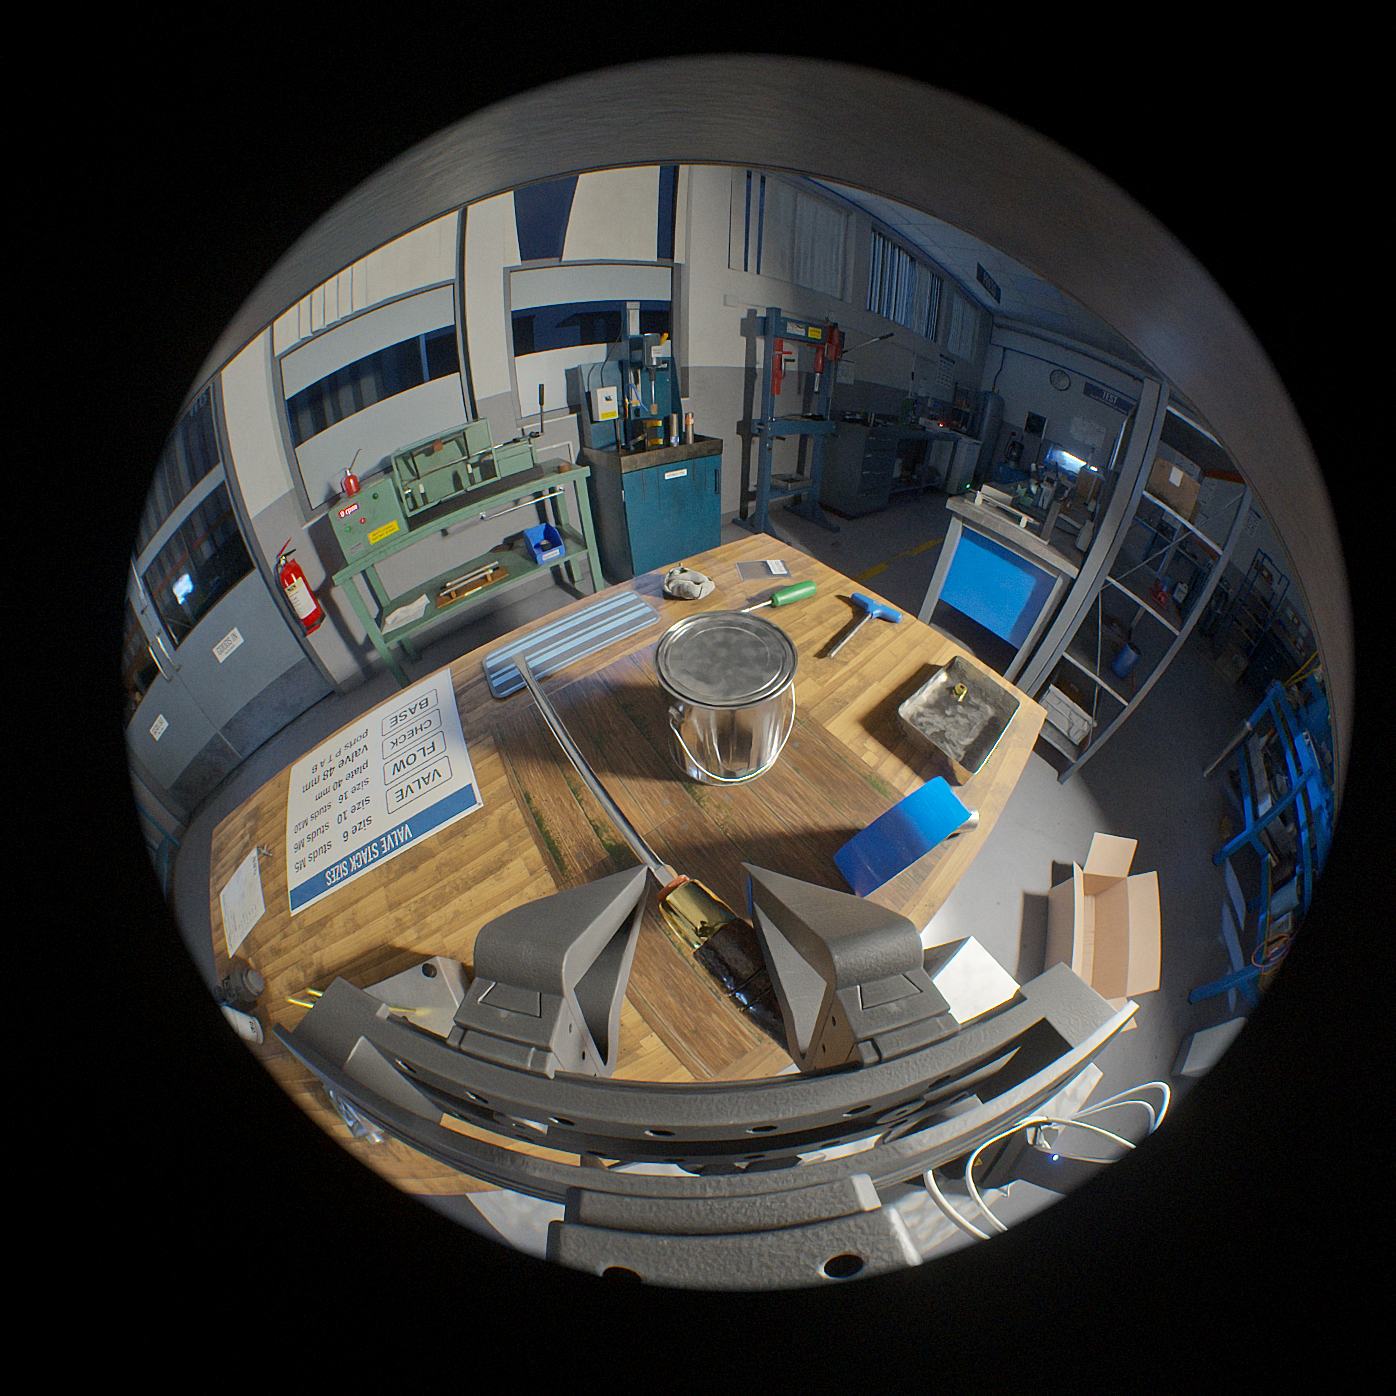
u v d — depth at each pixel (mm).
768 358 1896
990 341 3619
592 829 380
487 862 333
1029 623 1278
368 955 206
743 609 646
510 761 431
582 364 1508
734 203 1161
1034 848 1115
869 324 2455
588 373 1565
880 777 439
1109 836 835
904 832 264
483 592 1512
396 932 242
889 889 338
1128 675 1061
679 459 1776
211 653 622
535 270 1034
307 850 260
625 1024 235
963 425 4348
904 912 319
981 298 2799
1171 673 1946
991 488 1292
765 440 2304
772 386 2013
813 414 2388
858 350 2610
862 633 639
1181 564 2830
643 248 1212
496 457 1309
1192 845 881
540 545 1750
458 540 1694
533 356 1416
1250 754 784
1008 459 4448
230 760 847
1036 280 1538
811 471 2835
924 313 2734
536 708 497
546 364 1497
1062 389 3229
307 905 206
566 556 1731
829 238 1645
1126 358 1946
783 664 376
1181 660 2115
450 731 452
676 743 407
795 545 2758
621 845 370
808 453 3092
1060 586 1060
